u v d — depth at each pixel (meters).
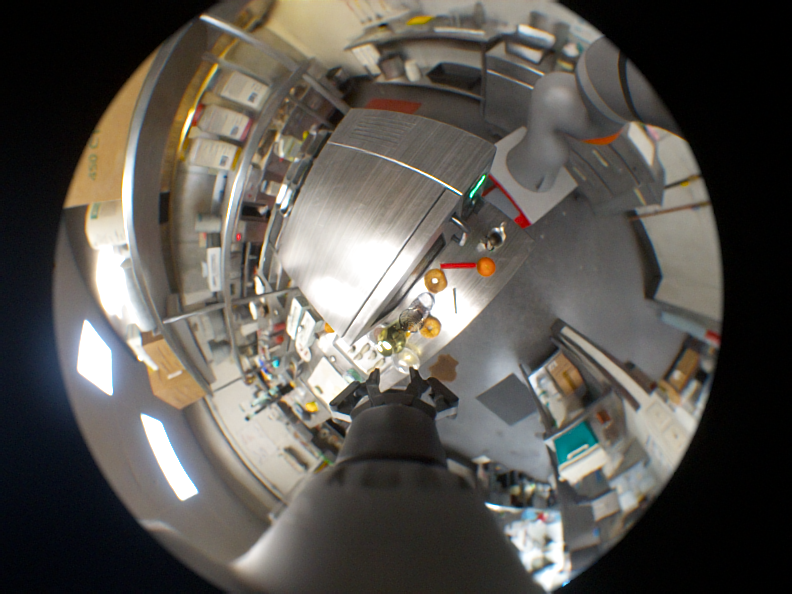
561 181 0.278
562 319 0.880
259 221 1.787
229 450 1.148
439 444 0.067
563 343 0.814
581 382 0.487
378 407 0.094
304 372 1.110
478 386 1.373
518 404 1.163
